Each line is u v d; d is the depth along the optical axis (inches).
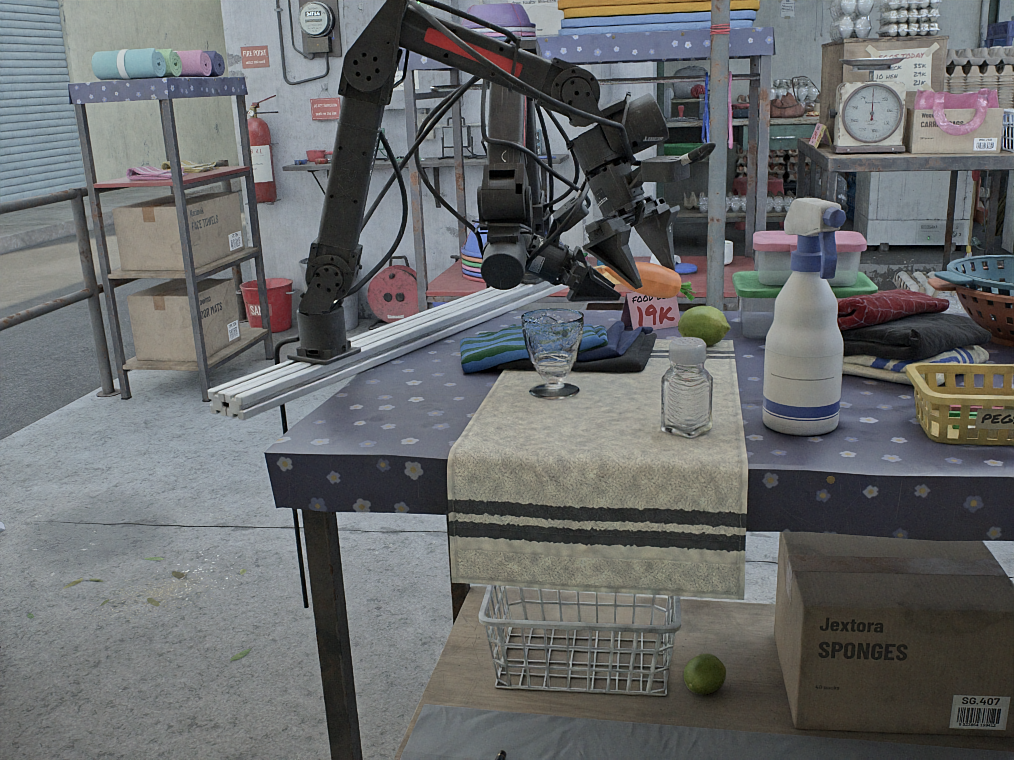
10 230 307.57
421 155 177.26
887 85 101.76
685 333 51.44
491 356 49.07
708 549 36.85
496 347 49.48
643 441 38.83
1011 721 50.18
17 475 117.22
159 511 105.51
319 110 177.06
